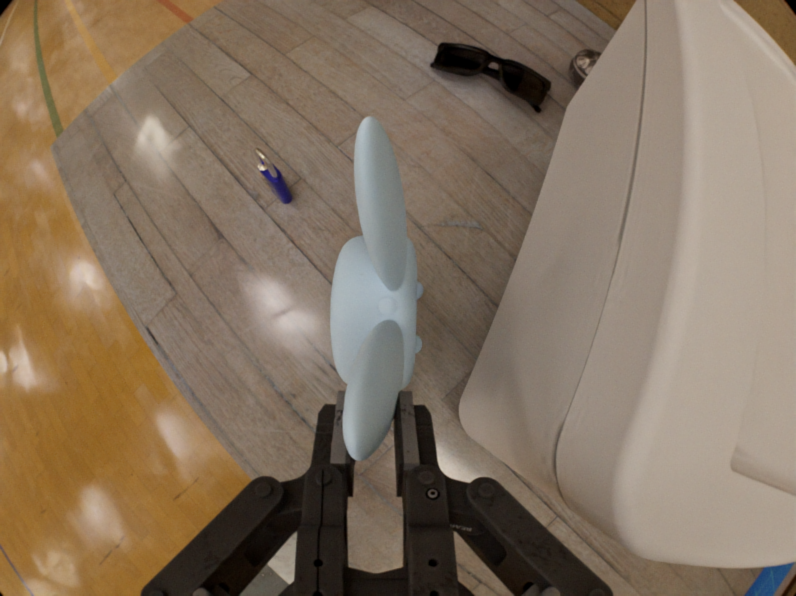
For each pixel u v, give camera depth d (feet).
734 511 0.260
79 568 2.753
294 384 1.098
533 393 0.554
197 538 0.276
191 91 1.271
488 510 0.327
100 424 3.144
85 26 4.203
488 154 1.257
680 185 0.345
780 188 0.386
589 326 0.466
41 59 4.079
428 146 1.251
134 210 1.173
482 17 1.397
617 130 0.611
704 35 0.387
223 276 1.145
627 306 0.387
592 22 1.449
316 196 1.202
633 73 0.596
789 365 0.334
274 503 0.323
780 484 0.296
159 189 1.190
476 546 0.350
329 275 1.159
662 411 0.279
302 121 1.253
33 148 3.694
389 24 1.361
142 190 1.187
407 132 1.258
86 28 4.187
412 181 1.225
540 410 0.501
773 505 0.260
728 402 0.281
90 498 2.974
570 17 1.442
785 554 0.242
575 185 0.778
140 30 4.105
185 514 3.047
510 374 0.705
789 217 0.377
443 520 0.319
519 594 0.299
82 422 3.128
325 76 1.294
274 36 1.333
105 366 3.257
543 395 0.515
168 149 1.220
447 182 1.229
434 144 1.254
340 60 1.312
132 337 3.328
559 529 1.044
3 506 2.734
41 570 2.618
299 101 1.269
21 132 3.752
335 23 1.354
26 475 2.912
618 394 0.335
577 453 0.362
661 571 1.009
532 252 0.940
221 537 0.282
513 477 1.073
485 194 1.228
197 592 0.229
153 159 1.211
